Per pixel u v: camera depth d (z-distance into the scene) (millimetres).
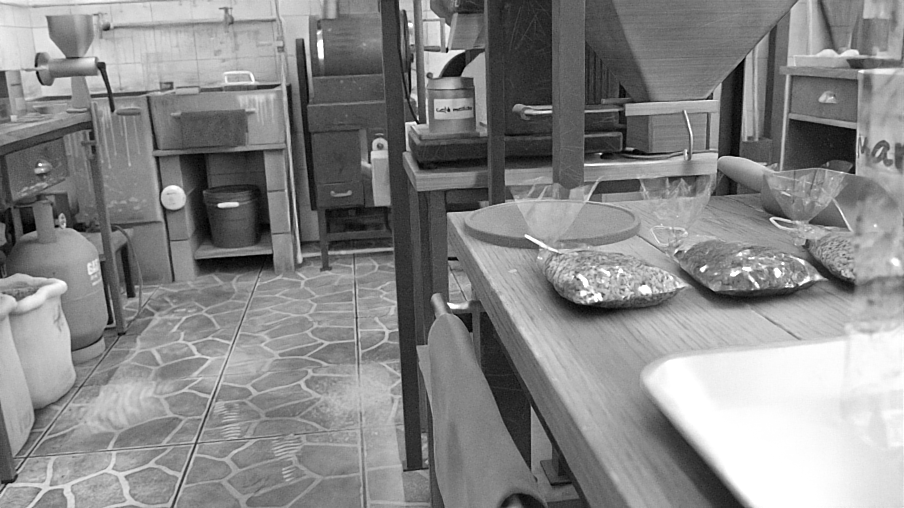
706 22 901
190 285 3434
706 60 943
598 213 693
